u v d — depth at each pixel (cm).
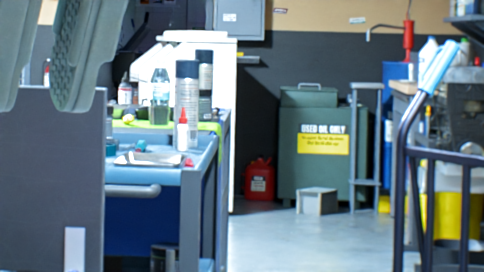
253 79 923.2
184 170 251.0
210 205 341.0
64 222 107.8
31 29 45.7
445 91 651.1
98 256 107.5
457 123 636.2
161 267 328.3
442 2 910.6
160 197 352.2
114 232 353.5
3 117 108.2
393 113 824.5
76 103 48.3
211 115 422.8
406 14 872.3
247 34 912.8
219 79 809.0
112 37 47.1
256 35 912.3
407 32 862.3
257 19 912.1
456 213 723.0
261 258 660.5
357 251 689.9
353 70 916.6
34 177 108.0
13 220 108.2
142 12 1442.0
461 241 258.7
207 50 420.9
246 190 897.7
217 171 337.3
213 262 336.0
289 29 920.7
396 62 860.0
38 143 108.0
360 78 916.2
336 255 675.4
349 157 857.7
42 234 108.0
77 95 48.1
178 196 351.8
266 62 922.3
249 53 923.4
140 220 352.8
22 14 45.1
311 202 827.5
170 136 340.7
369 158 915.8
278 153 863.0
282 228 766.6
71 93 48.0
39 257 108.0
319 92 860.3
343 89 917.3
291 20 920.5
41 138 107.9
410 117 278.9
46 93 107.9
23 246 108.1
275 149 922.0
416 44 912.4
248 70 923.5
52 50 49.7
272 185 895.7
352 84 835.7
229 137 525.1
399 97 762.5
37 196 108.0
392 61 898.1
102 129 107.5
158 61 382.3
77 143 107.6
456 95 636.1
